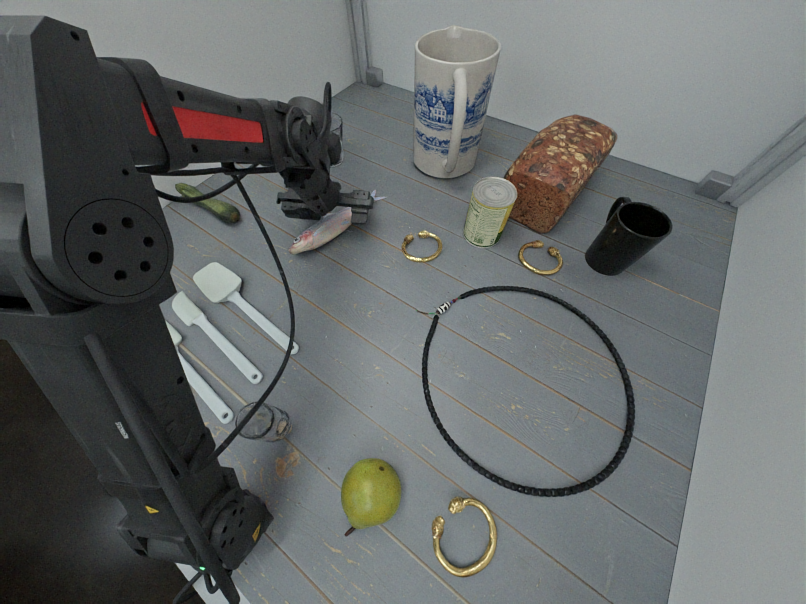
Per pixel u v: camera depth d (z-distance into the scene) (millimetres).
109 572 892
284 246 561
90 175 124
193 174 270
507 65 666
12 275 118
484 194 477
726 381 384
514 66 660
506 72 677
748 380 356
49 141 110
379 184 645
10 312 127
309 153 340
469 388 418
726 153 563
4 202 116
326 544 333
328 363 442
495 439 384
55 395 162
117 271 143
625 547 325
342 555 328
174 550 233
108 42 448
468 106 512
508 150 696
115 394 132
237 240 572
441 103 509
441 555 319
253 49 617
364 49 808
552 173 470
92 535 940
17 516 970
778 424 298
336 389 422
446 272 521
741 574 258
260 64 643
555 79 634
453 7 644
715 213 577
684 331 453
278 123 295
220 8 539
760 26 439
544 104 680
